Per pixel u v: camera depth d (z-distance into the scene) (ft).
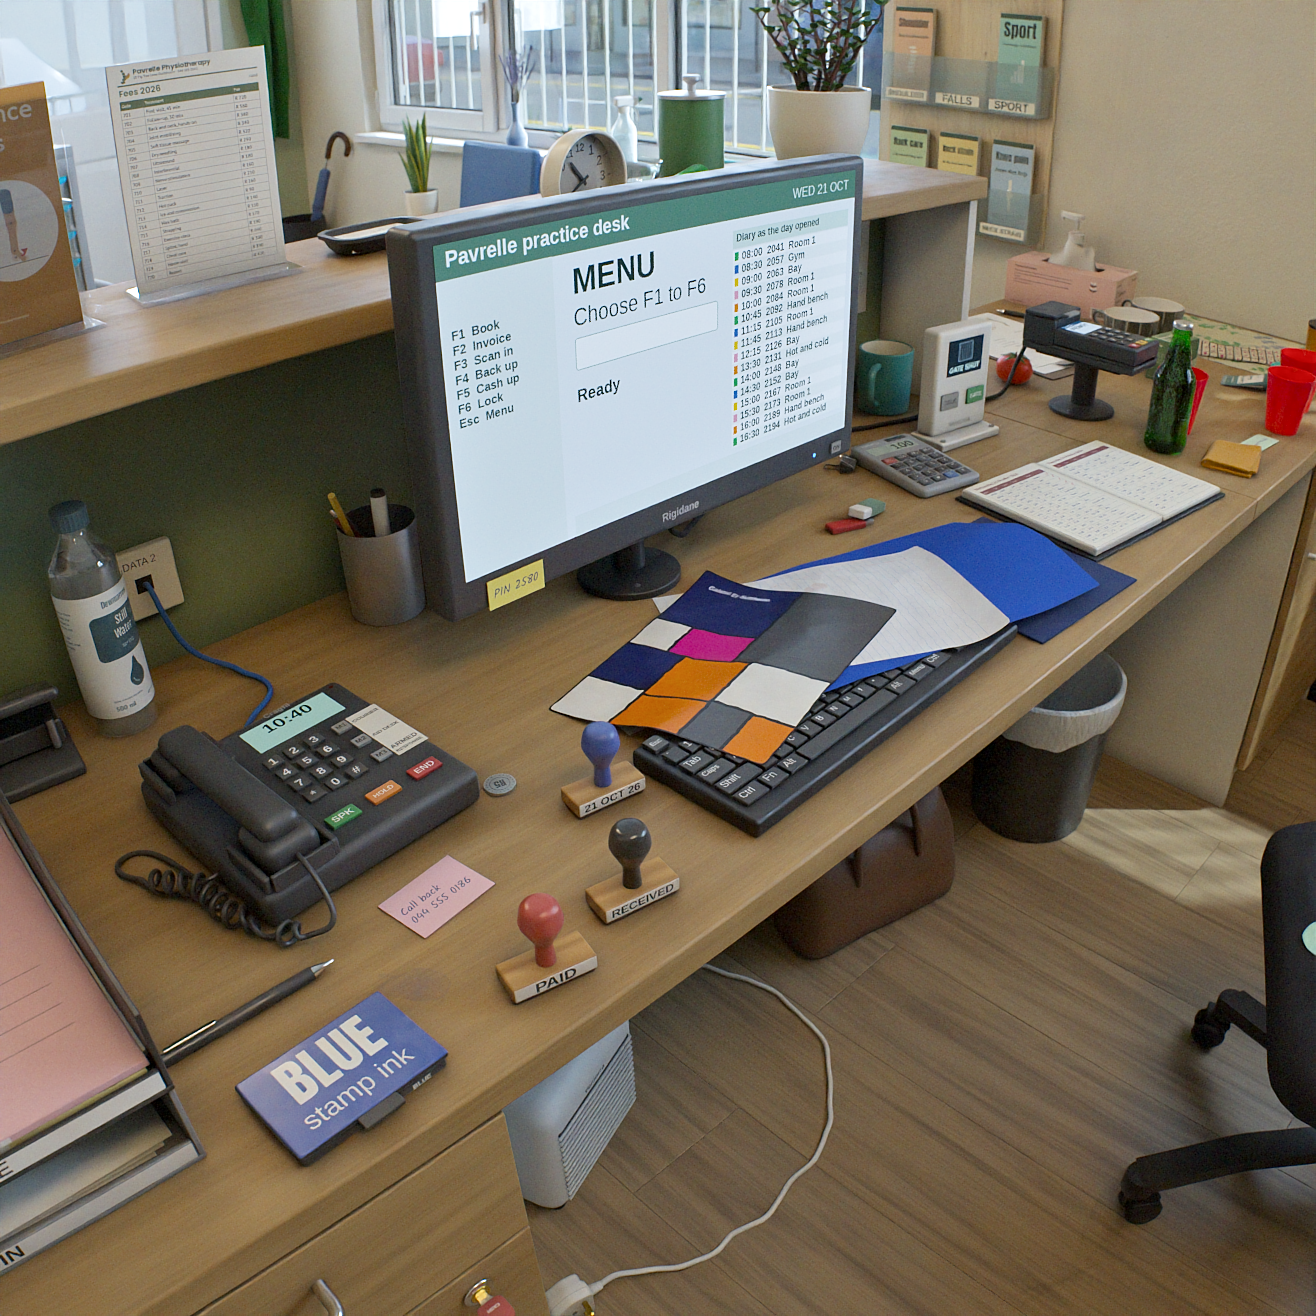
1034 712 5.815
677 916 2.583
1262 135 6.451
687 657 3.516
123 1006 1.823
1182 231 7.070
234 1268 1.788
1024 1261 4.075
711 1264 4.104
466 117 12.189
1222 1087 4.771
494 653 3.562
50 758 2.960
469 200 11.766
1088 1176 4.411
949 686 3.368
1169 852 6.209
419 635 3.651
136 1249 1.756
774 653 3.437
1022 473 4.696
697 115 4.499
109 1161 1.887
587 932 2.534
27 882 2.168
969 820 6.500
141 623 3.379
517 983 2.324
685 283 3.352
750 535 4.286
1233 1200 4.242
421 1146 2.060
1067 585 3.804
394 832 2.687
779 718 3.146
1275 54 6.194
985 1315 3.875
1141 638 6.562
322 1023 2.267
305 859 2.468
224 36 13.309
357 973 2.398
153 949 2.417
